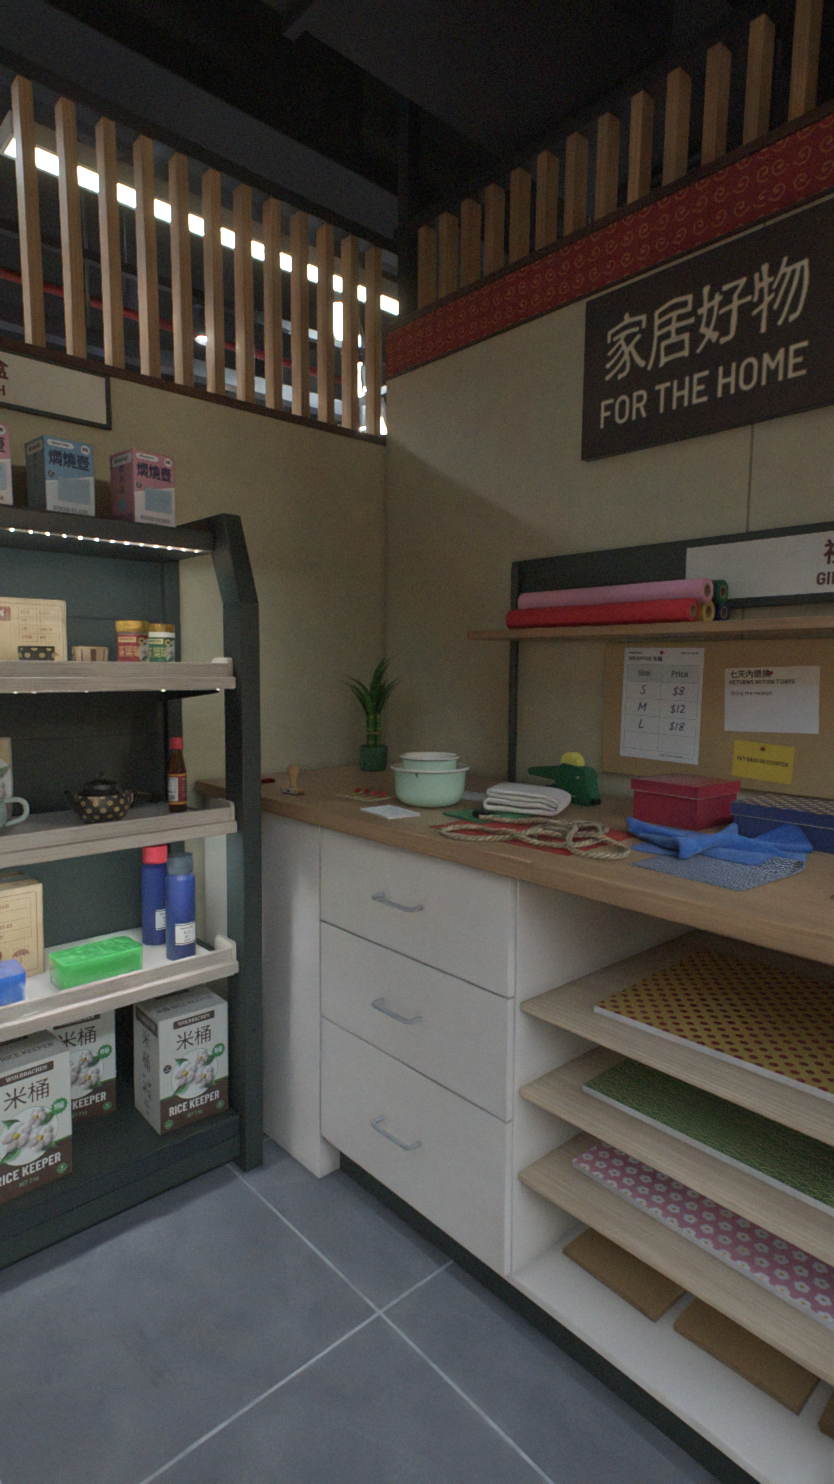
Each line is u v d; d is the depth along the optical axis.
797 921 1.036
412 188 2.540
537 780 2.217
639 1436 1.301
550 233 2.162
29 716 1.928
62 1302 1.558
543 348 2.124
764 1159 1.239
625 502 1.963
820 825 1.421
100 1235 1.732
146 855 1.991
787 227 1.625
